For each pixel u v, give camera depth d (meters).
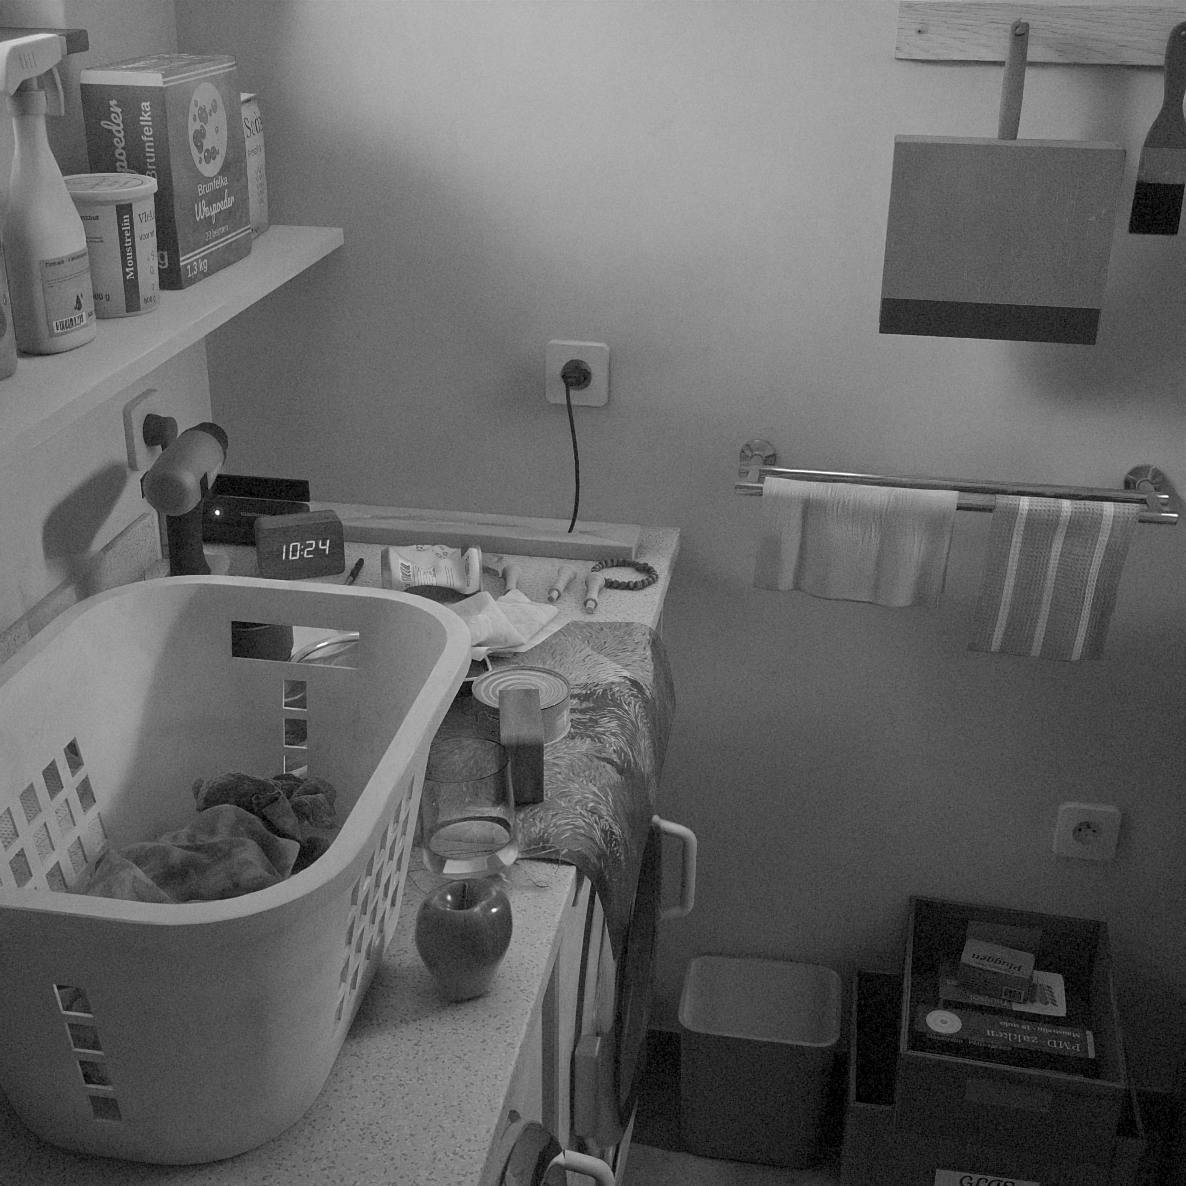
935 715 2.094
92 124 1.593
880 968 2.276
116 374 1.374
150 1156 1.011
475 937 1.128
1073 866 2.152
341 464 2.095
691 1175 2.212
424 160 1.908
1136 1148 1.955
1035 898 2.183
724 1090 2.180
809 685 2.109
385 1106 1.069
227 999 0.929
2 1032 0.967
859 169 1.824
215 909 0.872
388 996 1.175
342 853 0.924
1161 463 1.903
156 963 0.903
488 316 1.975
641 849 1.513
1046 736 2.079
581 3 1.802
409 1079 1.094
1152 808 2.095
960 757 2.114
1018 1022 2.058
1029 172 1.700
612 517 2.058
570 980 1.657
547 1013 1.619
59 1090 0.988
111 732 1.250
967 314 1.777
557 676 1.565
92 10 1.687
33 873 1.131
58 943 0.908
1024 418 1.910
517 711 1.432
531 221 1.916
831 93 1.795
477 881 1.173
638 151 1.859
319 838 1.171
